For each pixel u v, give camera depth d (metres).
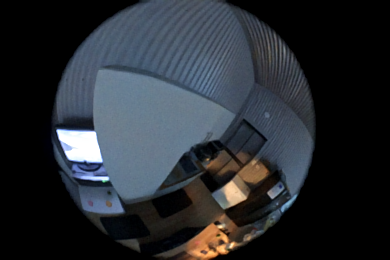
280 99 1.181
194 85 0.915
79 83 0.255
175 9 0.220
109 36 0.194
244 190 1.480
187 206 1.521
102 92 0.154
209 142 2.024
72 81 0.177
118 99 0.197
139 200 1.020
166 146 0.453
